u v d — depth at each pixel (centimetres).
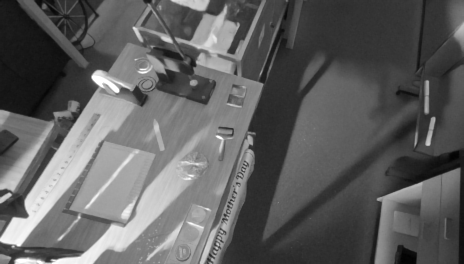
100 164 92.2
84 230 85.0
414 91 221.3
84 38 217.0
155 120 100.3
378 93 227.4
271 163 195.1
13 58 160.5
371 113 219.5
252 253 172.0
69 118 181.7
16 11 154.5
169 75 100.5
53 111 192.3
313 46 238.5
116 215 86.8
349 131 211.3
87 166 91.1
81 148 94.2
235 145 100.5
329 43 241.7
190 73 92.2
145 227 87.1
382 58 241.8
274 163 195.4
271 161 195.7
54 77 191.0
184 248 85.6
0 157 90.8
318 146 203.9
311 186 192.0
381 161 204.8
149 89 105.2
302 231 180.1
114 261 82.7
